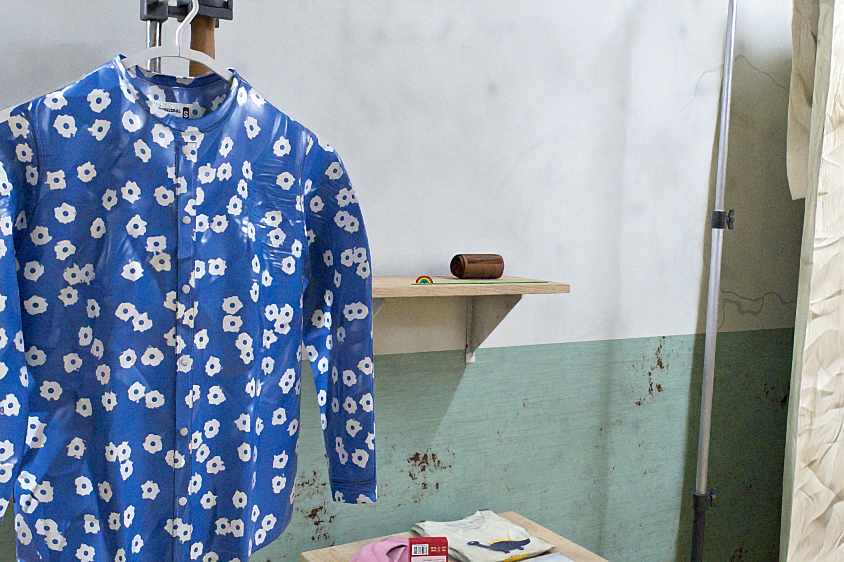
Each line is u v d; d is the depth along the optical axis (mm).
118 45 1277
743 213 2093
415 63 1555
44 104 944
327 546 1552
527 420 1781
